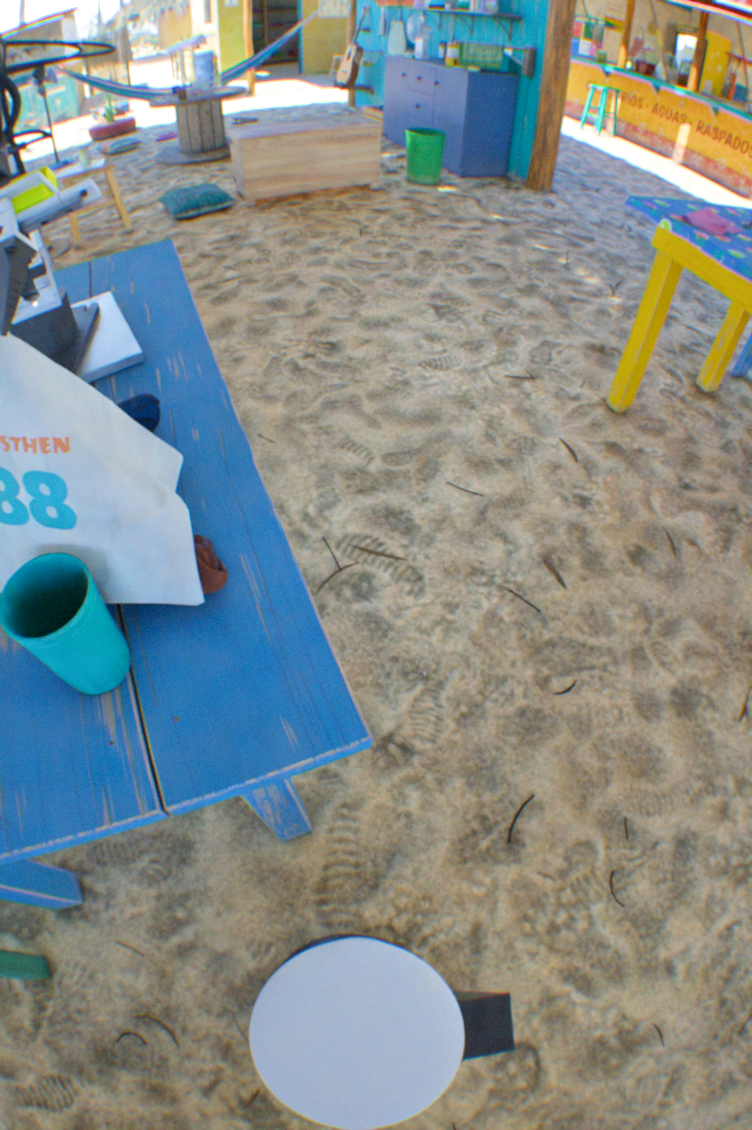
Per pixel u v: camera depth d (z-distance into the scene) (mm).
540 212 3146
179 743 434
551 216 3117
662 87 4261
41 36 6900
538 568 1479
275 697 463
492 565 1485
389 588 1431
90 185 295
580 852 1053
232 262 2545
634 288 2541
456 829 1085
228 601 516
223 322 2190
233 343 2090
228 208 3054
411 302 2296
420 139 3092
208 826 1069
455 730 1217
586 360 2088
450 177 3519
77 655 393
